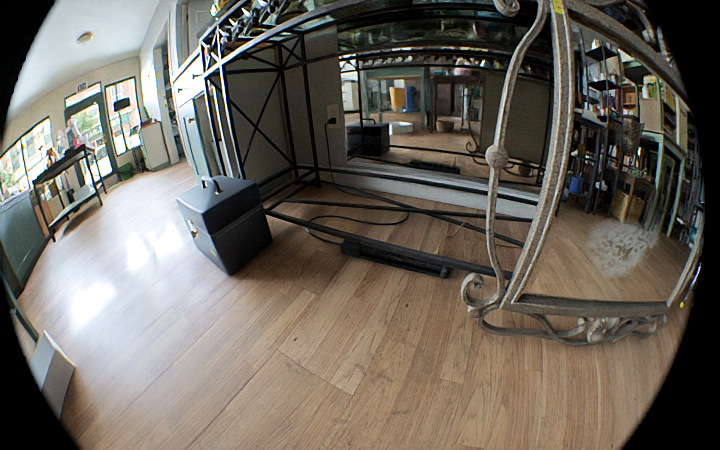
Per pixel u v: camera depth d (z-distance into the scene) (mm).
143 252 679
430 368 320
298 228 791
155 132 2402
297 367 345
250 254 623
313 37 814
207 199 531
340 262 615
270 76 964
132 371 233
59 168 923
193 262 632
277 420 246
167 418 180
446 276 507
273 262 630
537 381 217
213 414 228
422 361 336
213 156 1015
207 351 352
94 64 1278
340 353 372
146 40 1861
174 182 1666
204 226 483
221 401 258
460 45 514
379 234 720
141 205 1242
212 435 189
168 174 2091
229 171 967
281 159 1181
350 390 303
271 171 1131
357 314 455
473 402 238
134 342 308
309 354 372
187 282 543
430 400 265
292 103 1053
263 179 1089
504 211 741
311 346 388
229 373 316
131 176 2850
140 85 2684
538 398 186
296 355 369
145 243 745
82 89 1292
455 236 665
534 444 111
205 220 472
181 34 1372
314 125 1051
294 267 607
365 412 263
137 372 239
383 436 221
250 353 365
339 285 538
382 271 569
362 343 390
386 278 545
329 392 300
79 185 1793
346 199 971
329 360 360
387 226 757
